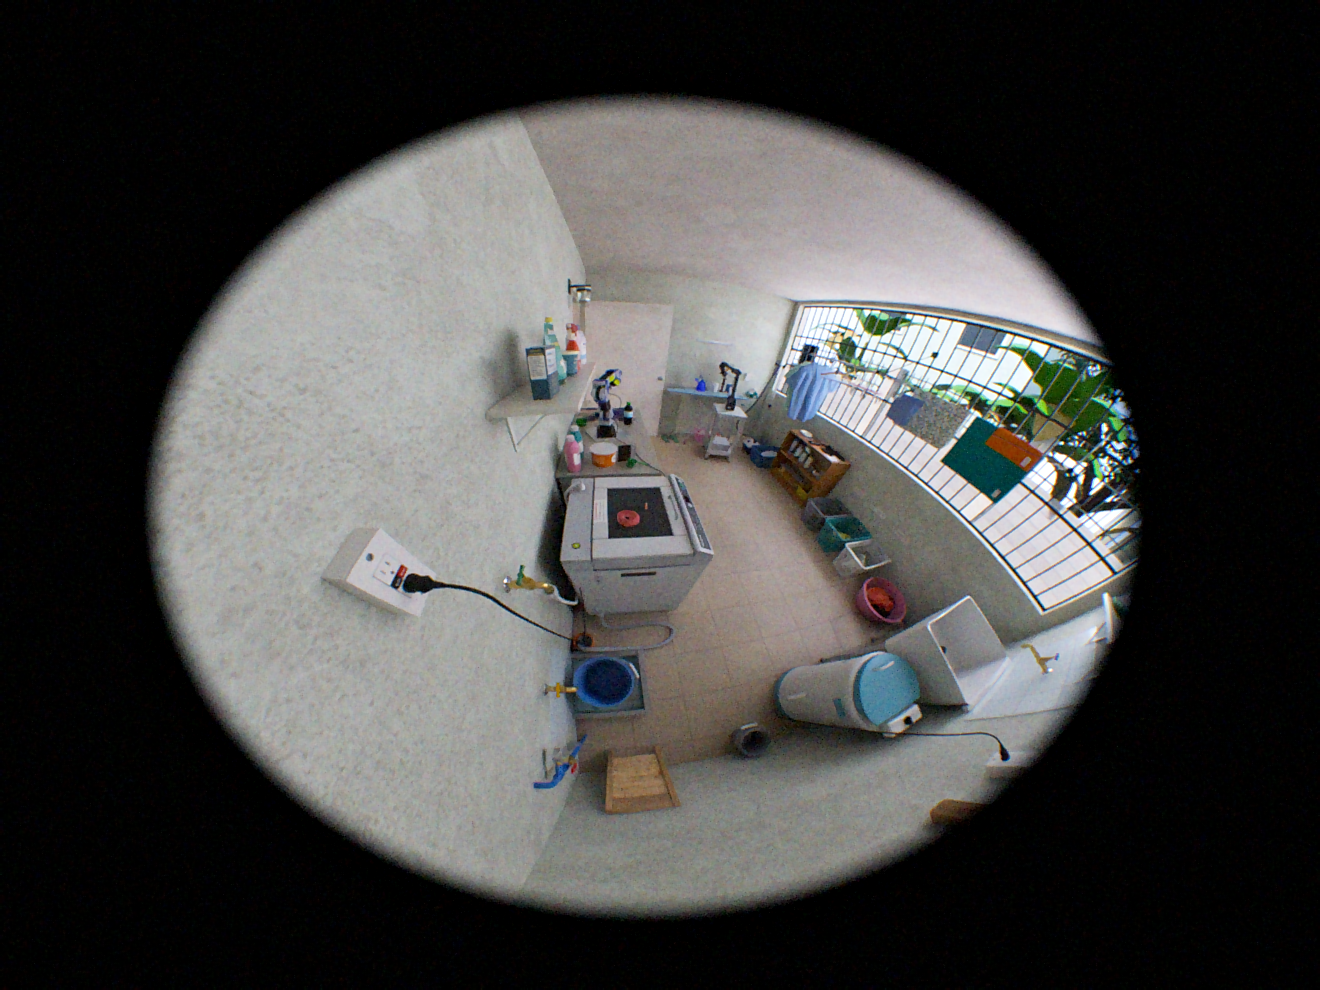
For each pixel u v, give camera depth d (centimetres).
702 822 28.5
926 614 116.3
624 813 36.3
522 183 22.4
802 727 87.4
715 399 325.6
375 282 11.5
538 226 44.3
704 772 63.4
